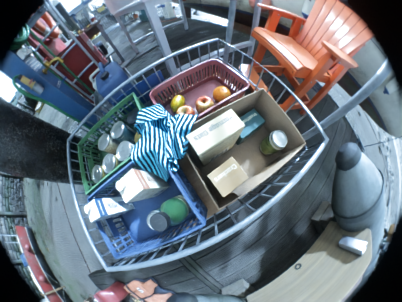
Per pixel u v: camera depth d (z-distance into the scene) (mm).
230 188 242
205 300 225
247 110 433
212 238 203
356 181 171
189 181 438
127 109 471
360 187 146
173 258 195
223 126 265
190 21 1516
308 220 582
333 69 285
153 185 315
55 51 277
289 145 348
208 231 697
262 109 395
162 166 301
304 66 316
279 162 314
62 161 475
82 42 390
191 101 517
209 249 659
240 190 321
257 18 523
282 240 589
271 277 497
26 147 195
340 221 224
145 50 1323
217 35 1214
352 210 162
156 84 449
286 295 160
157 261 196
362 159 157
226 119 269
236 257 615
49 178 391
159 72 403
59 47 326
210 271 605
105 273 636
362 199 124
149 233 400
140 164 324
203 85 532
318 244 285
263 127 444
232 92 492
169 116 409
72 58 429
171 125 353
